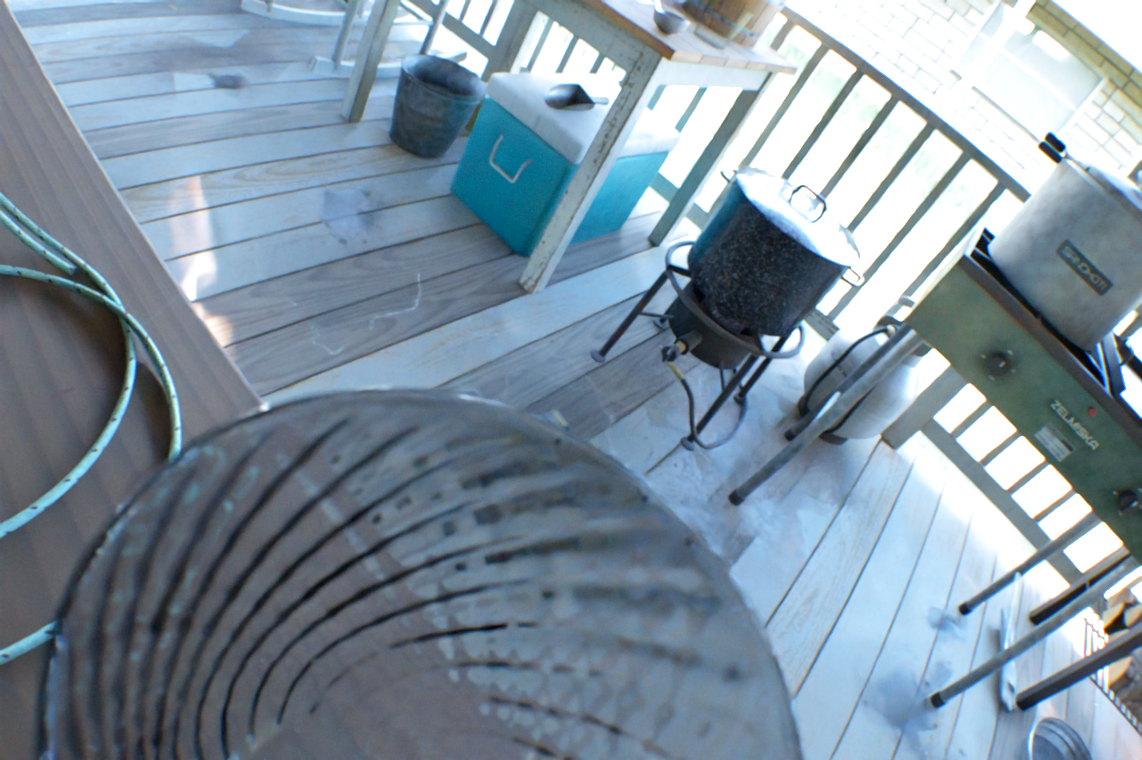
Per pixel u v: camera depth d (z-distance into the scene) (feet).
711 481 5.456
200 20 7.187
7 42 0.859
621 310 6.567
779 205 4.685
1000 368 3.714
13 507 0.472
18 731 0.371
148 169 5.109
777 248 4.622
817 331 7.330
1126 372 4.024
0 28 0.875
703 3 5.604
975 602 5.555
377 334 4.996
